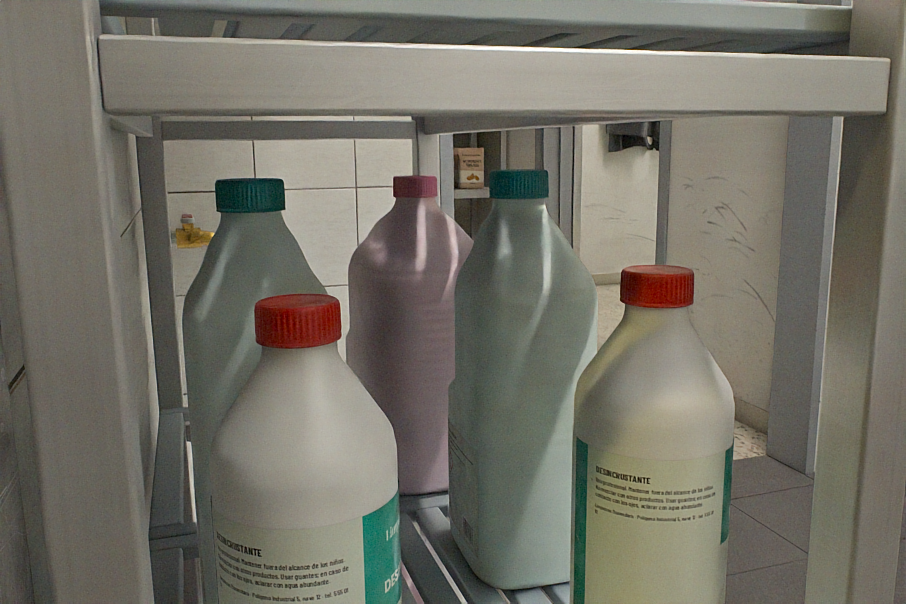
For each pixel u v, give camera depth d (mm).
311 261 1618
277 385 351
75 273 251
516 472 556
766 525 1859
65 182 245
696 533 419
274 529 340
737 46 412
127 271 788
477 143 4653
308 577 344
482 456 564
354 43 269
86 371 257
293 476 337
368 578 359
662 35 352
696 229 2702
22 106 238
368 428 359
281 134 989
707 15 341
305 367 354
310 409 347
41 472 258
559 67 293
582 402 437
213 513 362
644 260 5161
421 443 723
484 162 4566
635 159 5010
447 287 705
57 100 240
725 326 2591
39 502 301
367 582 358
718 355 2637
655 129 4974
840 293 377
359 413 359
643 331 424
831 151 1978
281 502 338
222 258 481
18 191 241
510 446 552
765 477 2125
